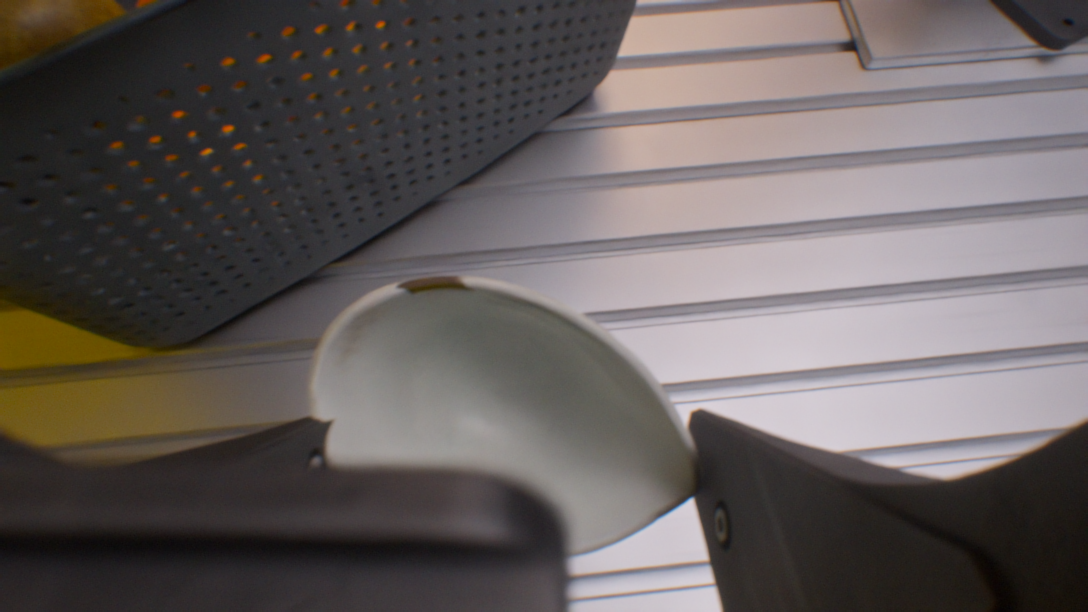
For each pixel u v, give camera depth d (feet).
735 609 0.391
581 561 1.052
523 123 1.205
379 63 0.820
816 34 1.463
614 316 1.230
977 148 1.369
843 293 1.240
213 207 0.858
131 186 0.742
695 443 0.468
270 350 1.212
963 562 0.197
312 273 1.267
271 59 0.713
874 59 1.397
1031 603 0.176
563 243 1.269
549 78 1.137
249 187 0.864
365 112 0.882
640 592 1.038
